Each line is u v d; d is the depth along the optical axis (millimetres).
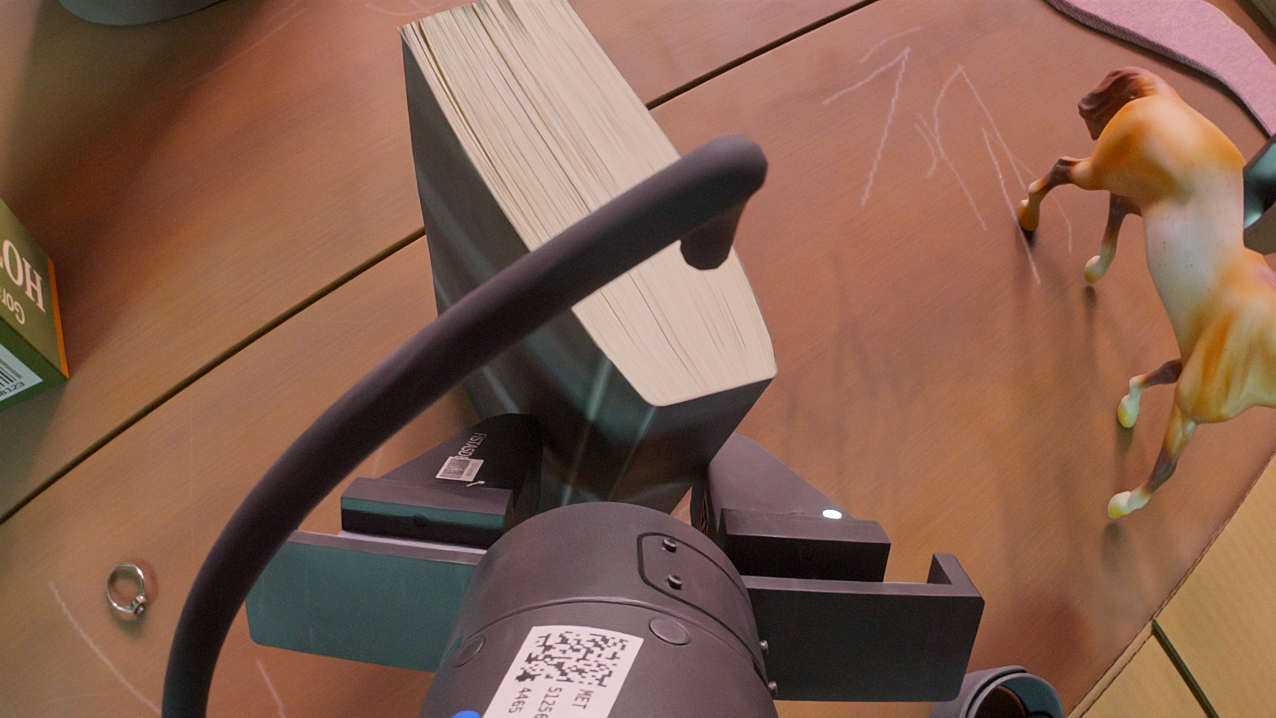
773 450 363
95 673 290
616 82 200
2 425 315
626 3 434
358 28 407
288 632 173
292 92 390
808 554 183
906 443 372
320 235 367
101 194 358
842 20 451
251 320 350
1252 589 365
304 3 409
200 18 399
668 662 118
